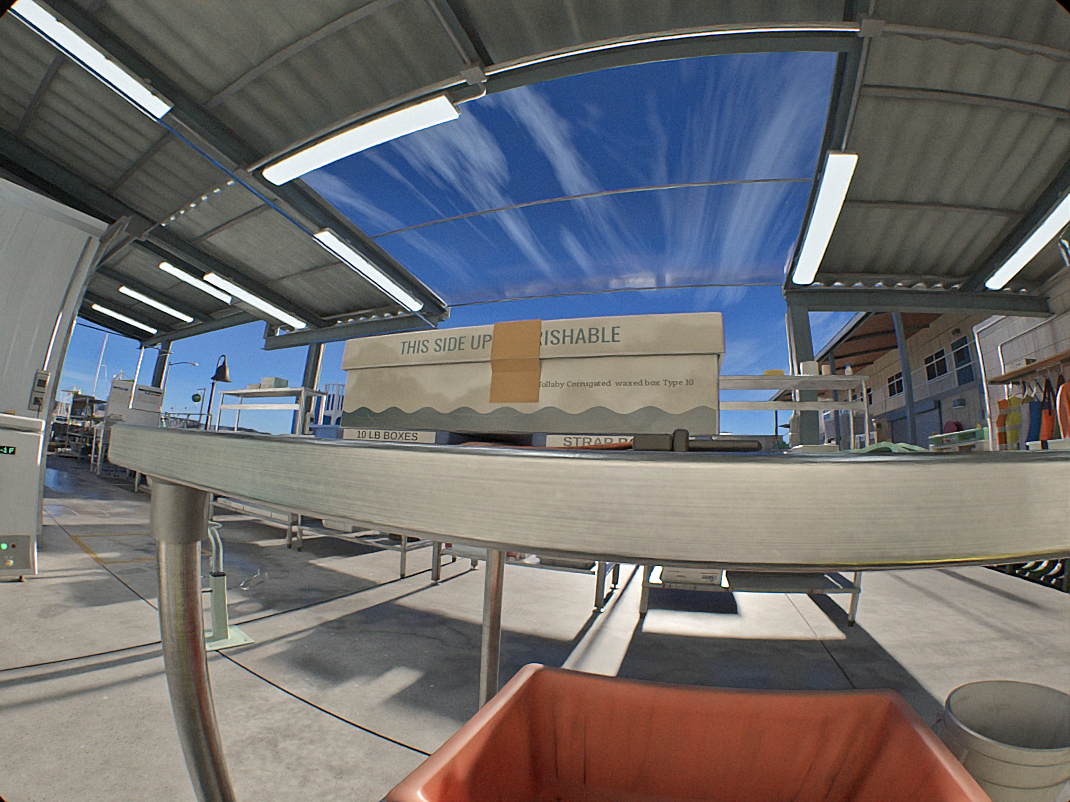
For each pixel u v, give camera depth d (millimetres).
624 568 3040
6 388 1360
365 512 143
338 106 1746
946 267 2372
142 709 659
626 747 520
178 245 2841
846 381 1816
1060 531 67
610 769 509
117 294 5005
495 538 125
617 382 356
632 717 540
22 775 268
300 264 3428
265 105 1673
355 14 1175
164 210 2494
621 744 524
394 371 440
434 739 858
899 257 2469
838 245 2515
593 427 356
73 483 3640
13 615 787
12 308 1354
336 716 897
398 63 1524
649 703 542
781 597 2147
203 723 227
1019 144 1194
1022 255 1685
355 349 460
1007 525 75
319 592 1952
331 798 564
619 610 2053
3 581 965
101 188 2125
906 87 1172
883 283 2830
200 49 1219
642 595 1943
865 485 93
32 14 540
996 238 1922
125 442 234
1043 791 156
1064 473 69
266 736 727
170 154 1919
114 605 1183
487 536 126
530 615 1945
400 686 1129
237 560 2252
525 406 381
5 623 720
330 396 12418
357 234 3021
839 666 1194
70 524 2065
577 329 372
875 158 1680
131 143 1741
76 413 6409
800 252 2375
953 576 2067
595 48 1237
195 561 263
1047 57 670
